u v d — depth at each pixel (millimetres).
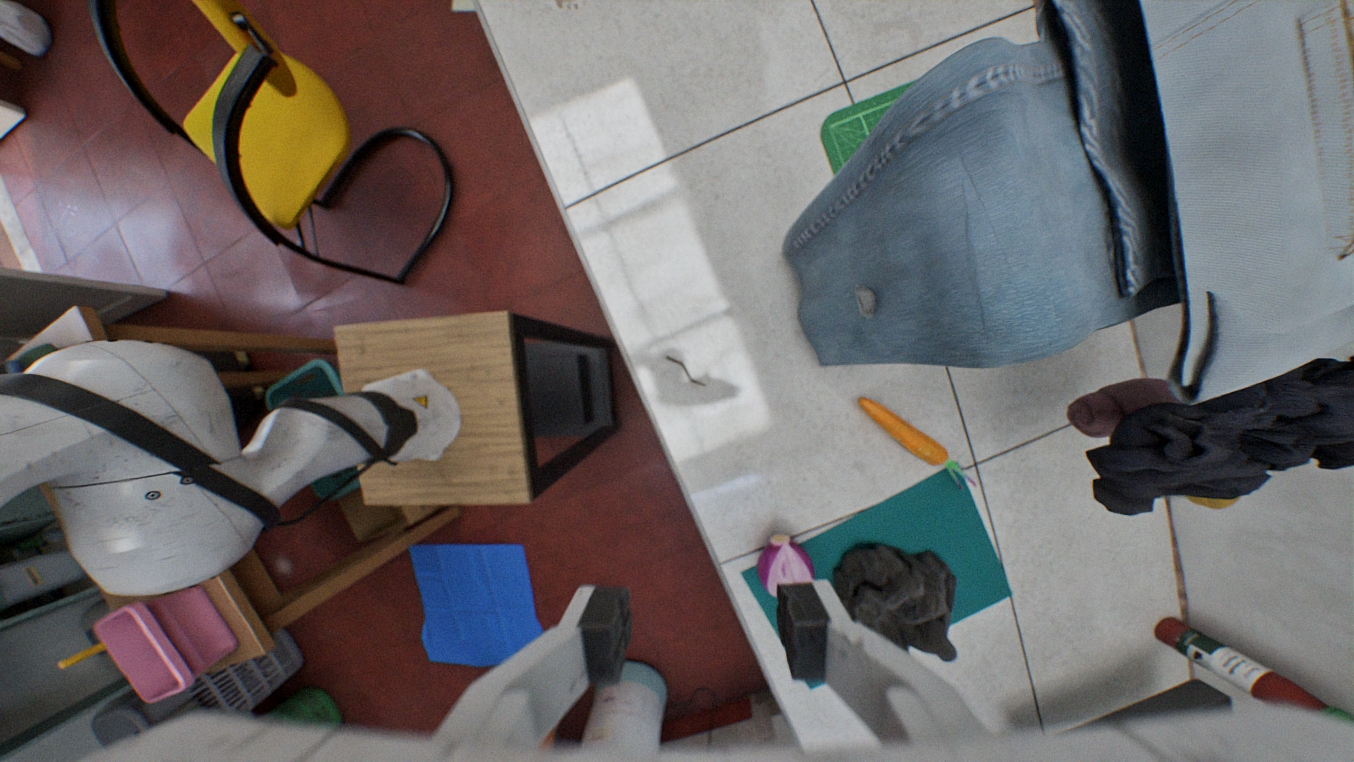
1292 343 134
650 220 373
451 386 589
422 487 617
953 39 334
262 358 1400
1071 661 422
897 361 253
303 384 1216
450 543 1472
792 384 390
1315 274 121
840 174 226
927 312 207
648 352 392
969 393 382
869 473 399
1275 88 112
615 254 379
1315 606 281
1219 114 123
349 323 1361
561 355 1088
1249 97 117
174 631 610
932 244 183
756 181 363
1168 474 199
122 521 228
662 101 356
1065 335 159
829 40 340
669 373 394
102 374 221
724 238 372
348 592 1538
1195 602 388
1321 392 171
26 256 1393
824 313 295
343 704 1638
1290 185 117
